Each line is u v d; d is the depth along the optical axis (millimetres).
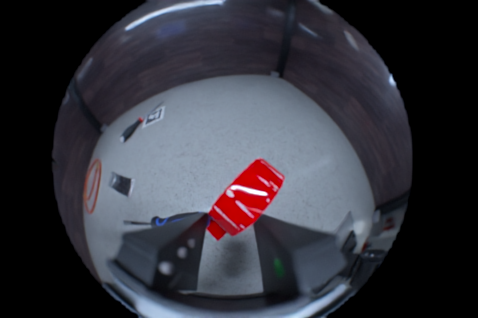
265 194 83
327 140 257
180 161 214
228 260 124
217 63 396
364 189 161
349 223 116
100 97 163
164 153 224
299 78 402
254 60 418
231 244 140
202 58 345
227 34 248
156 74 313
